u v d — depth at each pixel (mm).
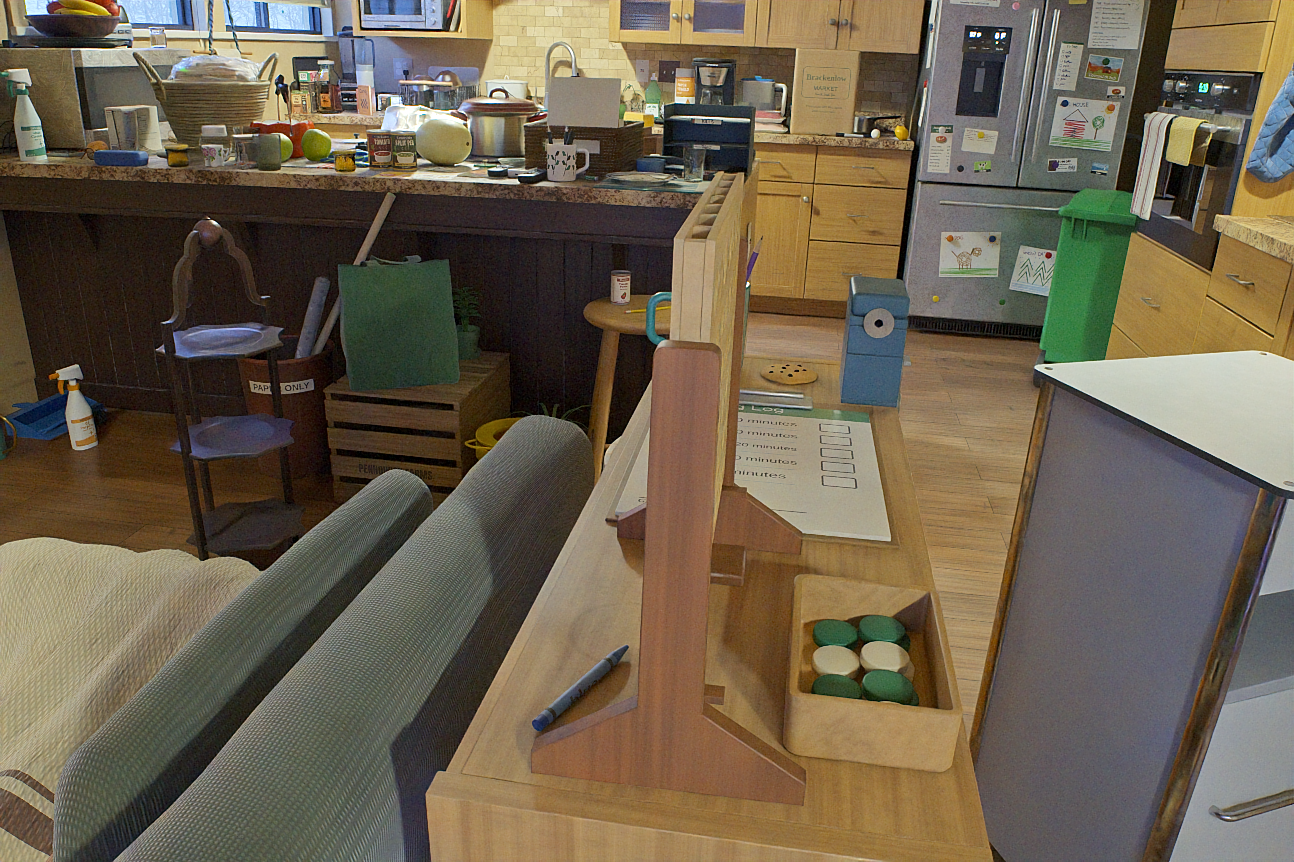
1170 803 1150
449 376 2722
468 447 2720
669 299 1089
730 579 562
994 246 4531
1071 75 4197
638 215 2598
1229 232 2504
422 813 611
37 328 3389
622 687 557
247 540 2327
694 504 417
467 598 698
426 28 4947
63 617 1172
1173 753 1149
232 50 4400
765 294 4954
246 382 2827
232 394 3354
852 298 990
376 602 648
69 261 3266
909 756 493
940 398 3859
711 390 397
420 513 917
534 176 2621
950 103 4330
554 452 936
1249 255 2429
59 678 1061
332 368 2943
